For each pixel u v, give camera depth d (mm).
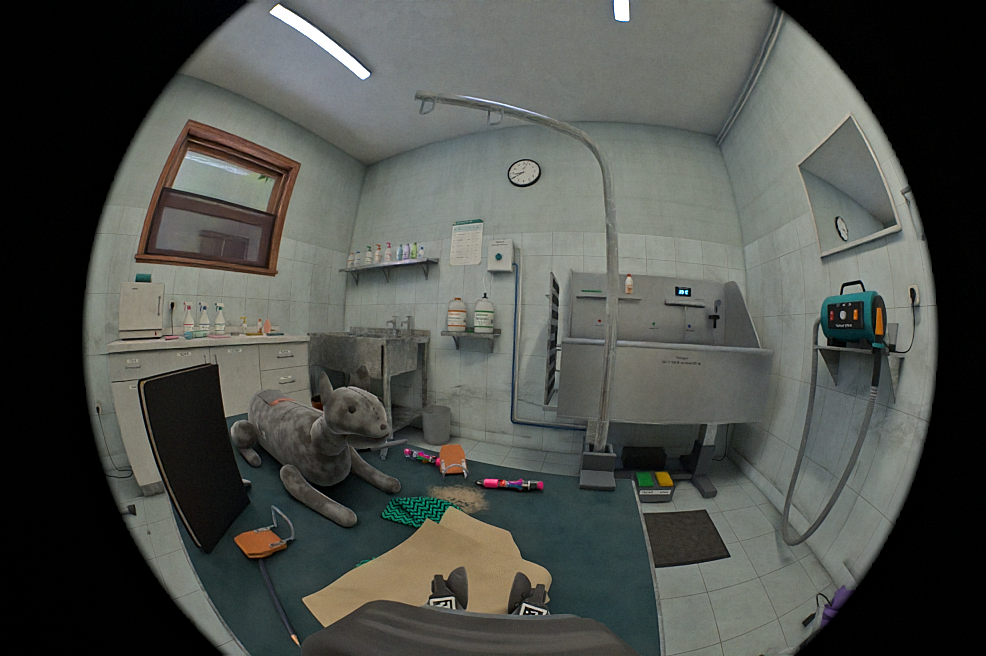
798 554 366
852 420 399
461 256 2236
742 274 1589
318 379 2318
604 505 381
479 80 1435
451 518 316
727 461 1548
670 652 275
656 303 1788
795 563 331
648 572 213
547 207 2030
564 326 2023
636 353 1255
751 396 1060
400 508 343
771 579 352
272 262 1678
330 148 1965
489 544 277
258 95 780
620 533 303
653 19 552
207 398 184
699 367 1159
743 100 832
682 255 1743
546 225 2039
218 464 178
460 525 306
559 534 316
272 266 1683
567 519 351
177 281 759
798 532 499
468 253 2217
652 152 1745
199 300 997
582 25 787
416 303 2375
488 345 2193
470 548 265
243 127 876
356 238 2611
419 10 628
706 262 1685
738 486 1176
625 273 1880
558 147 1974
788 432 924
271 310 1736
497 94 1615
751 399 1059
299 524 237
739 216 1544
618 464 1799
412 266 2381
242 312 1433
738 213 1550
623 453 1711
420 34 862
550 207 2023
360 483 393
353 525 275
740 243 1580
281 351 1432
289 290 1914
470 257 2213
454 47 1046
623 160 1827
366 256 2377
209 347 859
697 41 578
